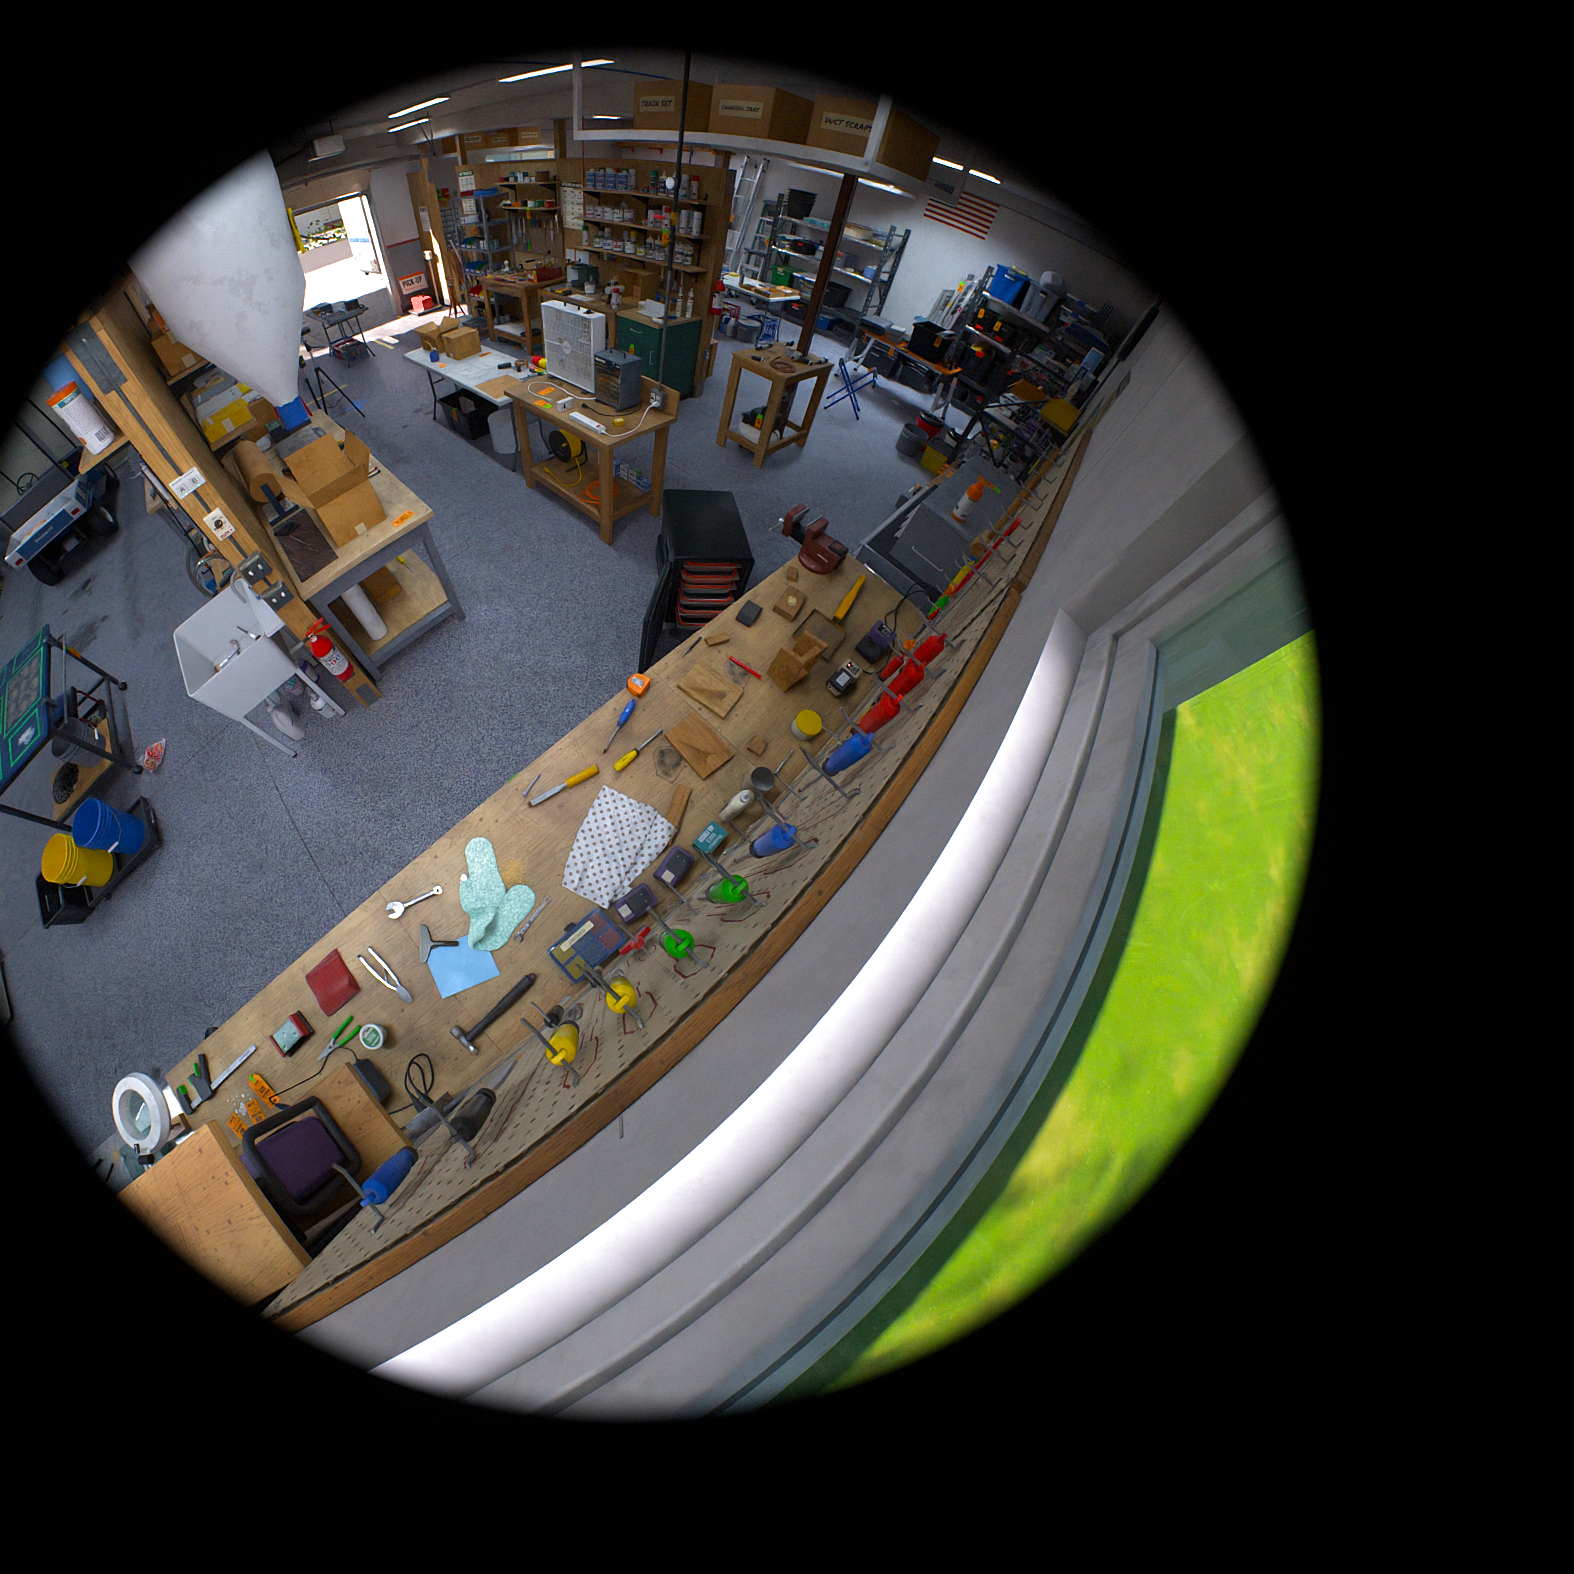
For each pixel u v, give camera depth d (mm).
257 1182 354
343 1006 1129
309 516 1982
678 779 1477
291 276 892
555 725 2521
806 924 319
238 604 1940
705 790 1465
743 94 990
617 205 2812
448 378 2948
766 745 1516
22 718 1483
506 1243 173
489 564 2997
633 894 1272
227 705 1779
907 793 364
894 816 356
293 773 2333
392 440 3710
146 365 908
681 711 1576
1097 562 284
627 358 2189
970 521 1574
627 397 2380
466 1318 118
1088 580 282
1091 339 2329
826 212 4183
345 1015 1118
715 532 2374
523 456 3081
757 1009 262
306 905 2041
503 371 2940
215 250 650
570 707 2569
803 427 3644
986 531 1034
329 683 2583
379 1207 317
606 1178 187
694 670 1623
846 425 4107
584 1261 138
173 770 2283
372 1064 1065
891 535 1957
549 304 2174
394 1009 1142
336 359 4798
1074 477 665
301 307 1028
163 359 1030
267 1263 243
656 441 2666
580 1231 150
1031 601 425
